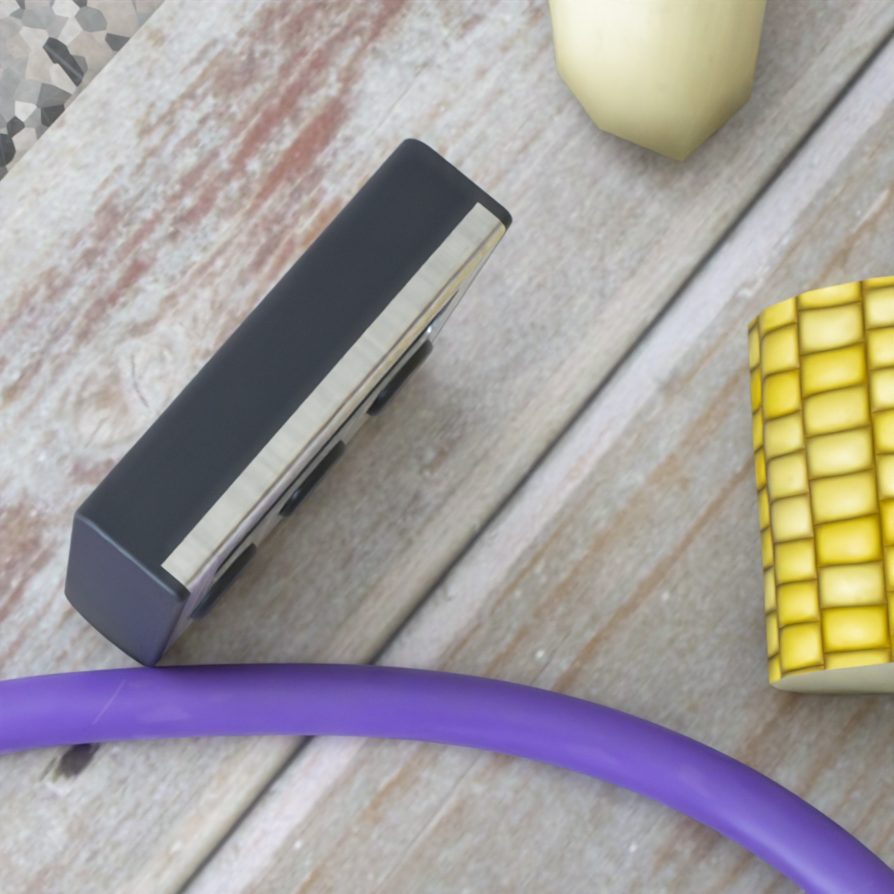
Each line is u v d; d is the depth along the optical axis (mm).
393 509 379
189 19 393
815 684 359
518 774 371
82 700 360
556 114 392
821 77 395
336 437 337
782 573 350
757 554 379
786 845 354
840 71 396
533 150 391
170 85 391
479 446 381
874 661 334
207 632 374
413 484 379
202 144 389
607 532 379
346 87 392
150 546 299
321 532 377
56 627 373
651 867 369
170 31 393
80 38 396
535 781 371
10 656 372
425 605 376
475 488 380
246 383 304
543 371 384
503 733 362
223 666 364
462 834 369
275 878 367
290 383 304
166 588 299
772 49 396
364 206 309
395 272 307
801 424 347
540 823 370
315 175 389
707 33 367
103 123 389
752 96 394
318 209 388
